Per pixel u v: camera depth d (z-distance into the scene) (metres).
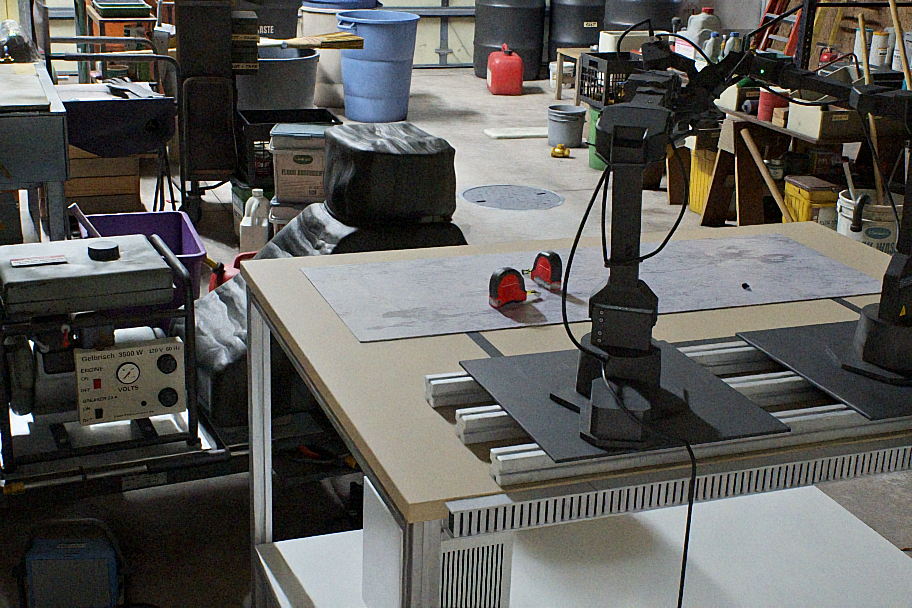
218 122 5.935
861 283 2.724
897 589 2.813
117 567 2.839
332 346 2.267
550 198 6.915
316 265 2.707
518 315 2.450
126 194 6.069
